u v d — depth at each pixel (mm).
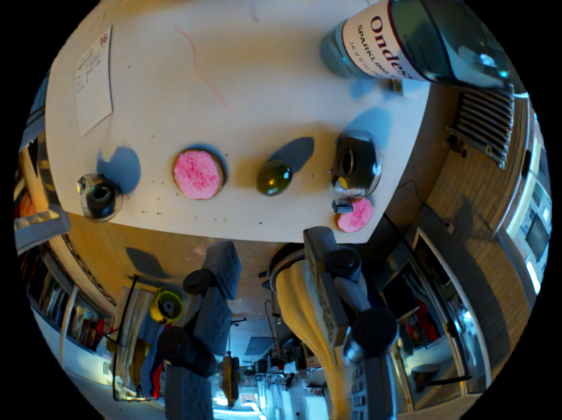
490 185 577
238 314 2181
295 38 122
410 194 1245
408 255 1470
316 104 169
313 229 74
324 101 167
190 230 249
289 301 1087
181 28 91
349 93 162
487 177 605
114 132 138
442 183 1125
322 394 1903
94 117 110
